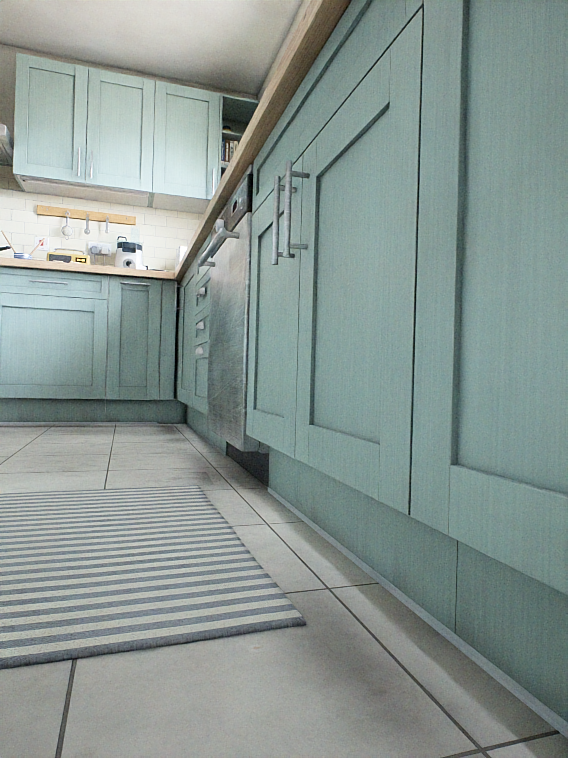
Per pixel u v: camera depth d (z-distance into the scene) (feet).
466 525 1.548
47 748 1.335
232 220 4.924
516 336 1.406
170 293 9.974
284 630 1.993
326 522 3.152
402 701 1.571
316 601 2.260
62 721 1.440
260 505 3.923
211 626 1.975
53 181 10.231
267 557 2.795
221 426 5.245
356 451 2.289
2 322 9.101
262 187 4.135
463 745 1.388
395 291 1.993
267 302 3.897
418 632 2.006
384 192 2.155
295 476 3.737
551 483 1.278
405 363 1.908
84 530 3.130
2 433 7.940
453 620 1.934
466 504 1.551
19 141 9.899
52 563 2.578
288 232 2.937
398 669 1.745
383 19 2.204
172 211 11.807
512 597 1.648
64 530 3.119
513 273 1.423
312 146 2.946
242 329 4.419
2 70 10.733
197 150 10.982
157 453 6.359
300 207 3.124
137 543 2.917
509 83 1.457
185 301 9.318
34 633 1.886
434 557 2.061
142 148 10.606
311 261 2.912
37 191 10.826
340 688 1.629
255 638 1.926
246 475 5.099
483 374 1.531
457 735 1.427
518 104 1.421
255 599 2.225
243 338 4.373
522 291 1.389
